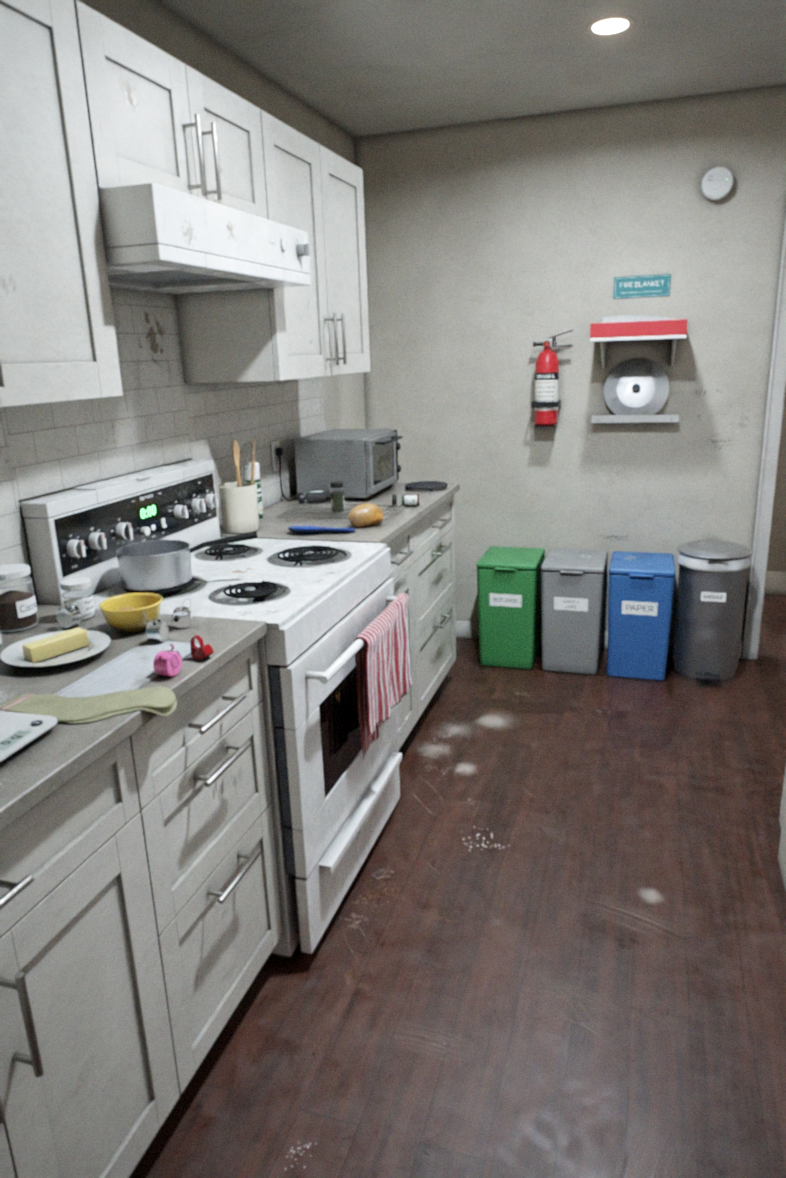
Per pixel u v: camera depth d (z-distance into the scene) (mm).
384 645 2135
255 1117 1609
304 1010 1868
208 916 1628
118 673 1457
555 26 2520
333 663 1873
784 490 4640
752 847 2411
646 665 3624
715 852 2394
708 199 3372
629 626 3593
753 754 2953
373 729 2095
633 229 3489
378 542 2434
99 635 1622
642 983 1913
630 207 3468
